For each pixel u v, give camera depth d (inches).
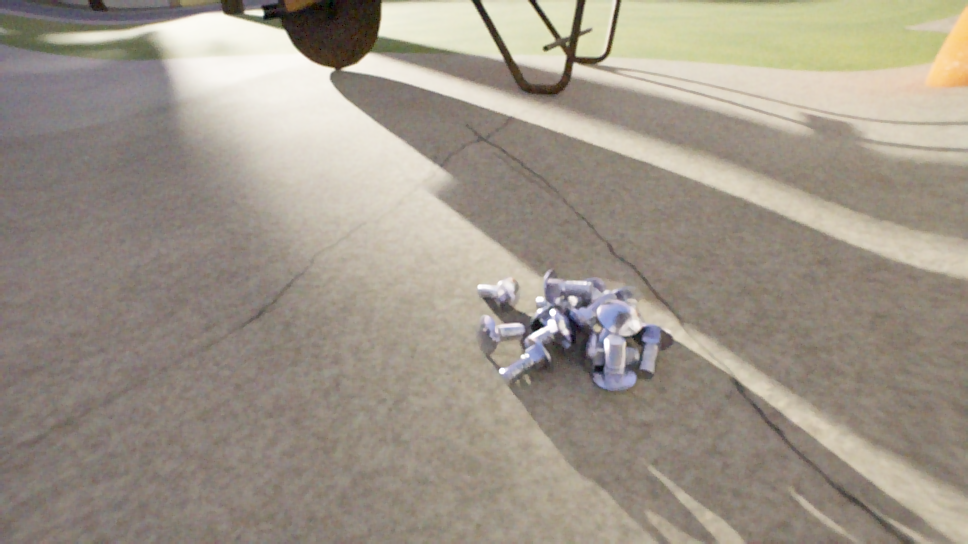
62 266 21.62
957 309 16.13
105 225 25.39
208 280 19.92
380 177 29.23
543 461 11.92
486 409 13.40
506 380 13.85
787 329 15.63
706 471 11.39
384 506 11.07
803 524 10.05
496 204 25.13
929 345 14.65
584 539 10.19
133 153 37.14
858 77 50.33
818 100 42.41
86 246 23.31
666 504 10.74
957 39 41.67
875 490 10.69
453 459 12.08
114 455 12.40
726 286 17.91
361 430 12.98
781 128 34.91
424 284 18.94
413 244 21.80
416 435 12.76
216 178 30.52
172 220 25.34
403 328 16.63
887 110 38.22
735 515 10.35
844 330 15.39
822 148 30.96
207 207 26.55
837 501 10.46
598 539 10.16
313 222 24.22
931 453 11.54
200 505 11.12
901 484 10.85
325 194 27.29
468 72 58.23
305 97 50.37
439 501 11.13
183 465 12.12
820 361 14.25
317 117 42.65
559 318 14.45
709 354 14.86
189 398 14.19
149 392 14.42
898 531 10.03
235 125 42.04
